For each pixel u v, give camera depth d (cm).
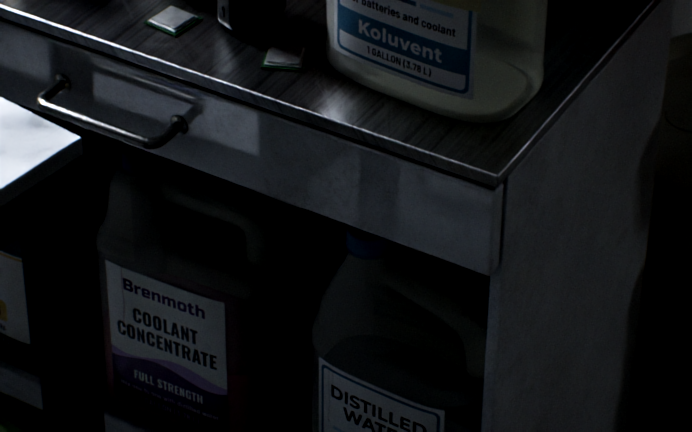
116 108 176.2
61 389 167.1
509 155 159.3
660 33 184.4
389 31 162.4
